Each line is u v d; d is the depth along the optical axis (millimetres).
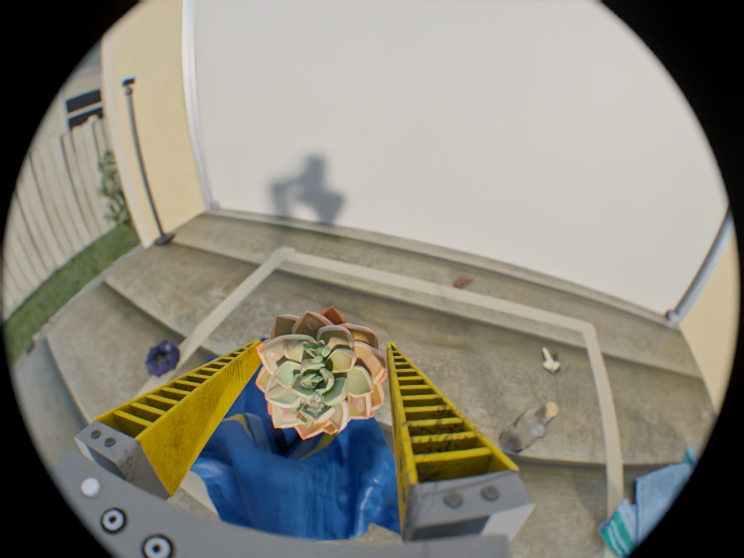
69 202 1611
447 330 429
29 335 959
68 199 1586
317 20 379
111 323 385
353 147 564
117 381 293
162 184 954
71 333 342
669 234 363
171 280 502
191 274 521
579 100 323
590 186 416
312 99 513
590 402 307
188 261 561
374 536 197
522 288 528
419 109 464
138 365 326
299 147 603
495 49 330
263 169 676
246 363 139
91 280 1579
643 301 488
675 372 316
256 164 672
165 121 728
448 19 318
